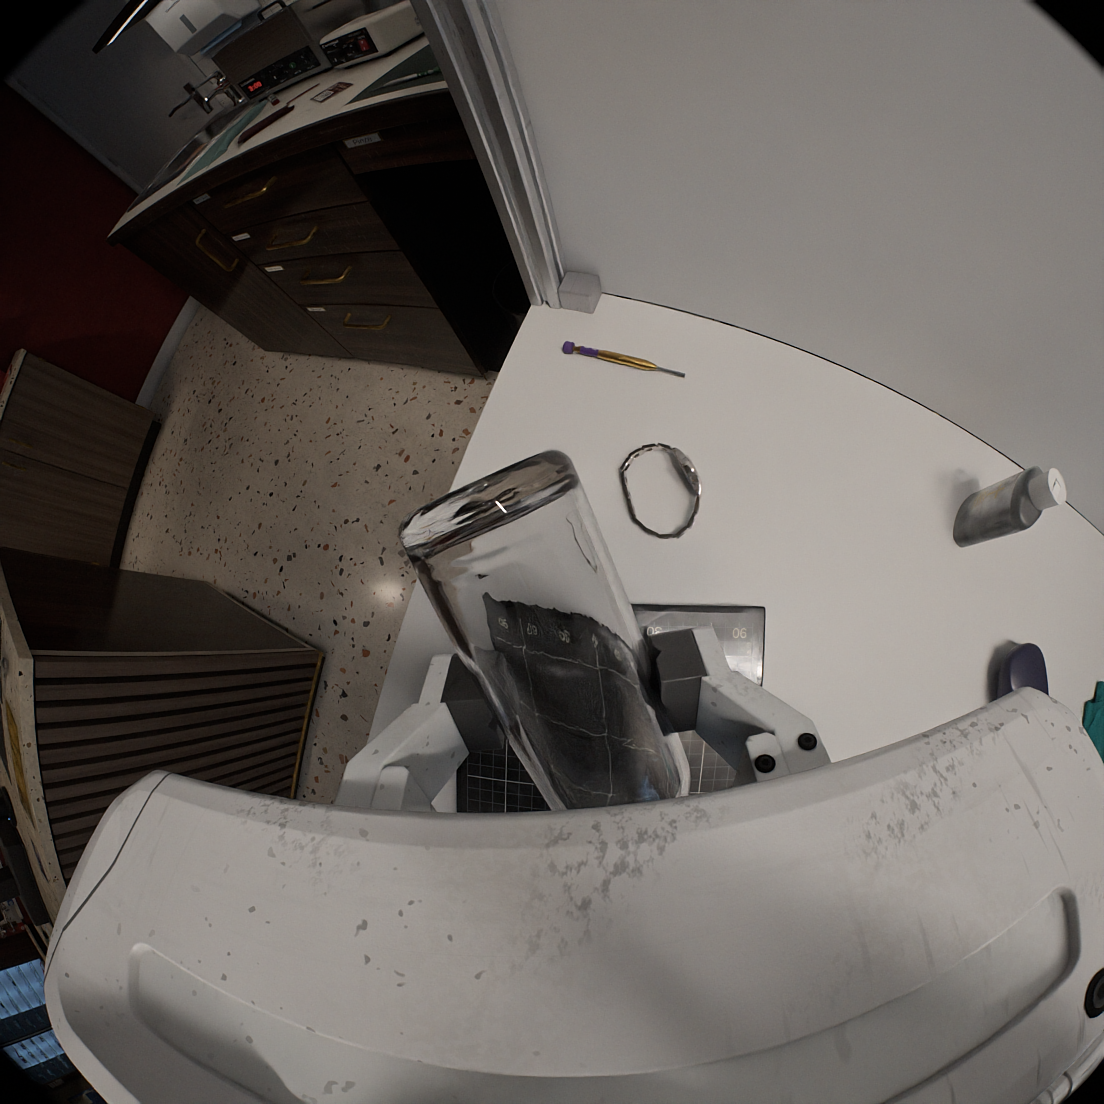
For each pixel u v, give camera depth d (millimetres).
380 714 344
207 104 386
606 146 194
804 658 298
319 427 1285
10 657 285
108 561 1331
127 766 493
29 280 545
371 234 581
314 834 53
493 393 362
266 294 843
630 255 297
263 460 1315
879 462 303
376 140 360
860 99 90
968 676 266
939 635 277
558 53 126
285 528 1260
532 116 180
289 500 1270
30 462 801
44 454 864
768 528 314
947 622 277
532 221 255
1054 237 76
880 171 128
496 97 147
